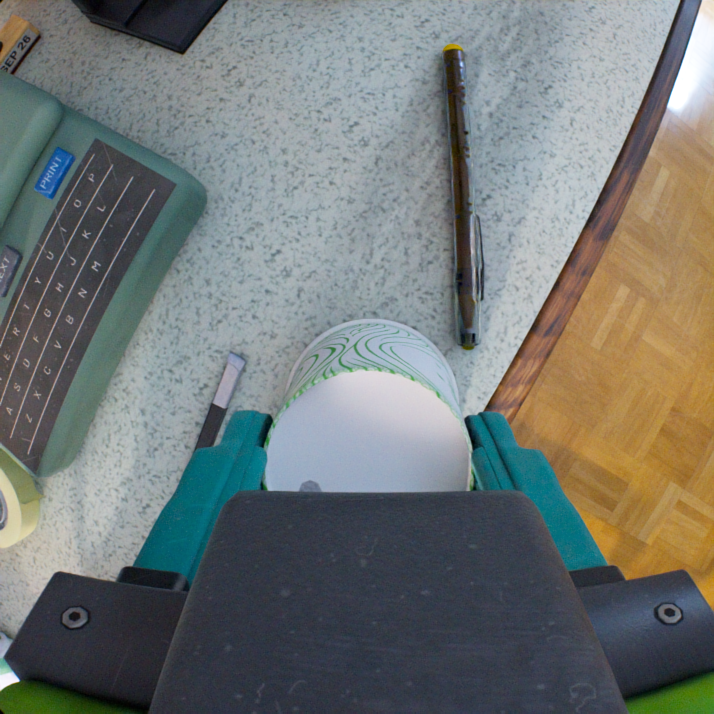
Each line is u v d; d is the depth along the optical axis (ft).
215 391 0.761
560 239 0.750
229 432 0.409
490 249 0.750
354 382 0.415
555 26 0.727
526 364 0.761
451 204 0.746
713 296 3.242
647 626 0.174
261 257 0.750
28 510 0.734
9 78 0.550
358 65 0.732
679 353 3.265
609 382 3.274
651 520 3.336
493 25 0.728
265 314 0.754
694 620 0.171
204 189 0.697
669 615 0.176
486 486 0.350
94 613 0.175
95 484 0.769
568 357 3.262
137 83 0.730
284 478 0.419
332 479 0.420
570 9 0.724
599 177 0.744
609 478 3.313
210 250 0.748
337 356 0.478
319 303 0.754
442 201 0.746
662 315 3.249
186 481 0.334
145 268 0.644
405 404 0.416
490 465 0.370
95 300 0.620
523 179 0.744
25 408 0.628
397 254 0.750
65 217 0.613
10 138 0.548
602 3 0.723
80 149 0.608
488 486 0.348
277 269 0.751
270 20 0.725
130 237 0.616
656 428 3.295
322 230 0.748
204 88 0.732
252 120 0.737
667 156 3.181
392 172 0.743
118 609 0.181
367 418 0.417
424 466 0.419
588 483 3.314
